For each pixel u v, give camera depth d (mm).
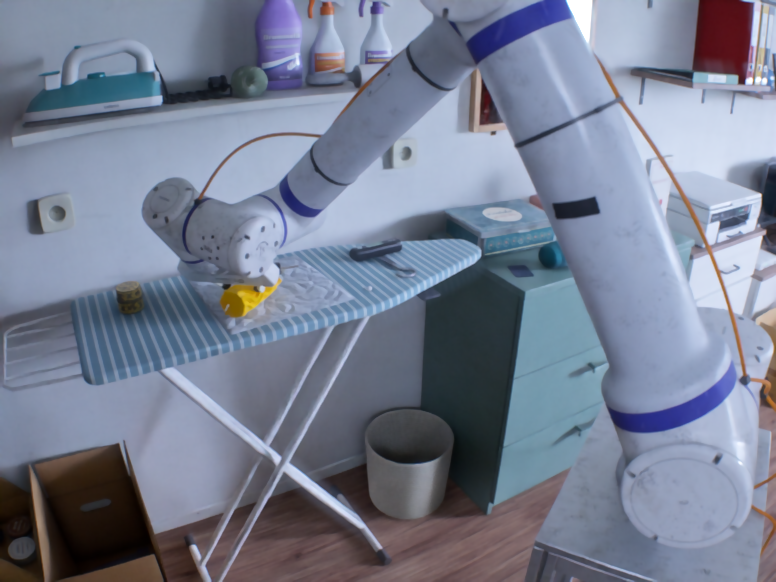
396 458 2012
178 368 1567
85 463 1480
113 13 1152
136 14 1179
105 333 1144
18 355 1321
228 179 1442
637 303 592
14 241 1224
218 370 1633
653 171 1768
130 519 1620
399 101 820
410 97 813
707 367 589
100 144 1251
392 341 1914
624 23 1900
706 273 2069
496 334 1617
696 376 585
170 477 1684
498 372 1644
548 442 1816
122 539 1631
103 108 1072
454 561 1680
